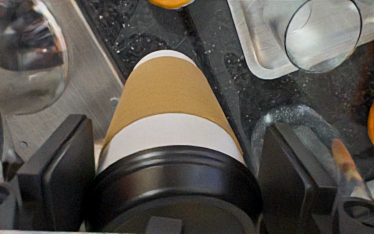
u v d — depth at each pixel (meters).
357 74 0.399
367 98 0.416
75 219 0.092
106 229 0.086
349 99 0.417
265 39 0.373
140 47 0.383
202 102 0.119
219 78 0.403
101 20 0.367
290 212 0.082
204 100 0.123
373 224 0.064
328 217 0.073
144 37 0.377
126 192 0.085
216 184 0.087
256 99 0.418
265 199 0.104
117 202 0.085
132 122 0.109
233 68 0.396
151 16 0.364
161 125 0.102
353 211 0.068
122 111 0.122
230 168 0.092
